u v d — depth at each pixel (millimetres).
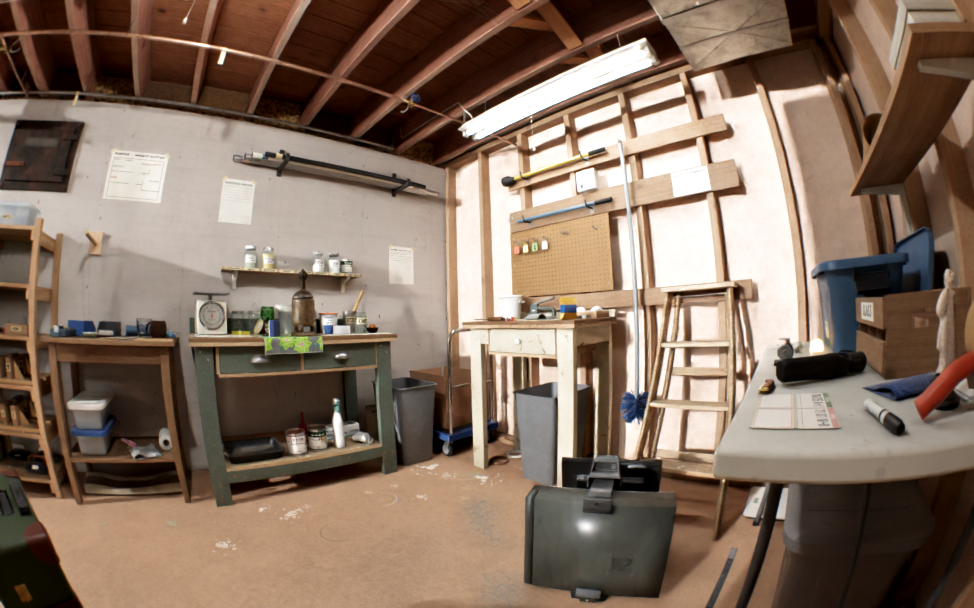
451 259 3033
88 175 1234
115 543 678
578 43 1575
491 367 2507
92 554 538
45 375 913
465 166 3056
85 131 1183
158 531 891
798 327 1273
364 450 1851
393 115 2654
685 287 1523
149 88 1506
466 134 2161
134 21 869
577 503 900
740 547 890
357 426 2069
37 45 603
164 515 1022
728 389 1305
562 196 2337
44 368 973
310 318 1747
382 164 2702
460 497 1657
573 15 1605
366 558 1093
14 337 686
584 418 1936
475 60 2033
